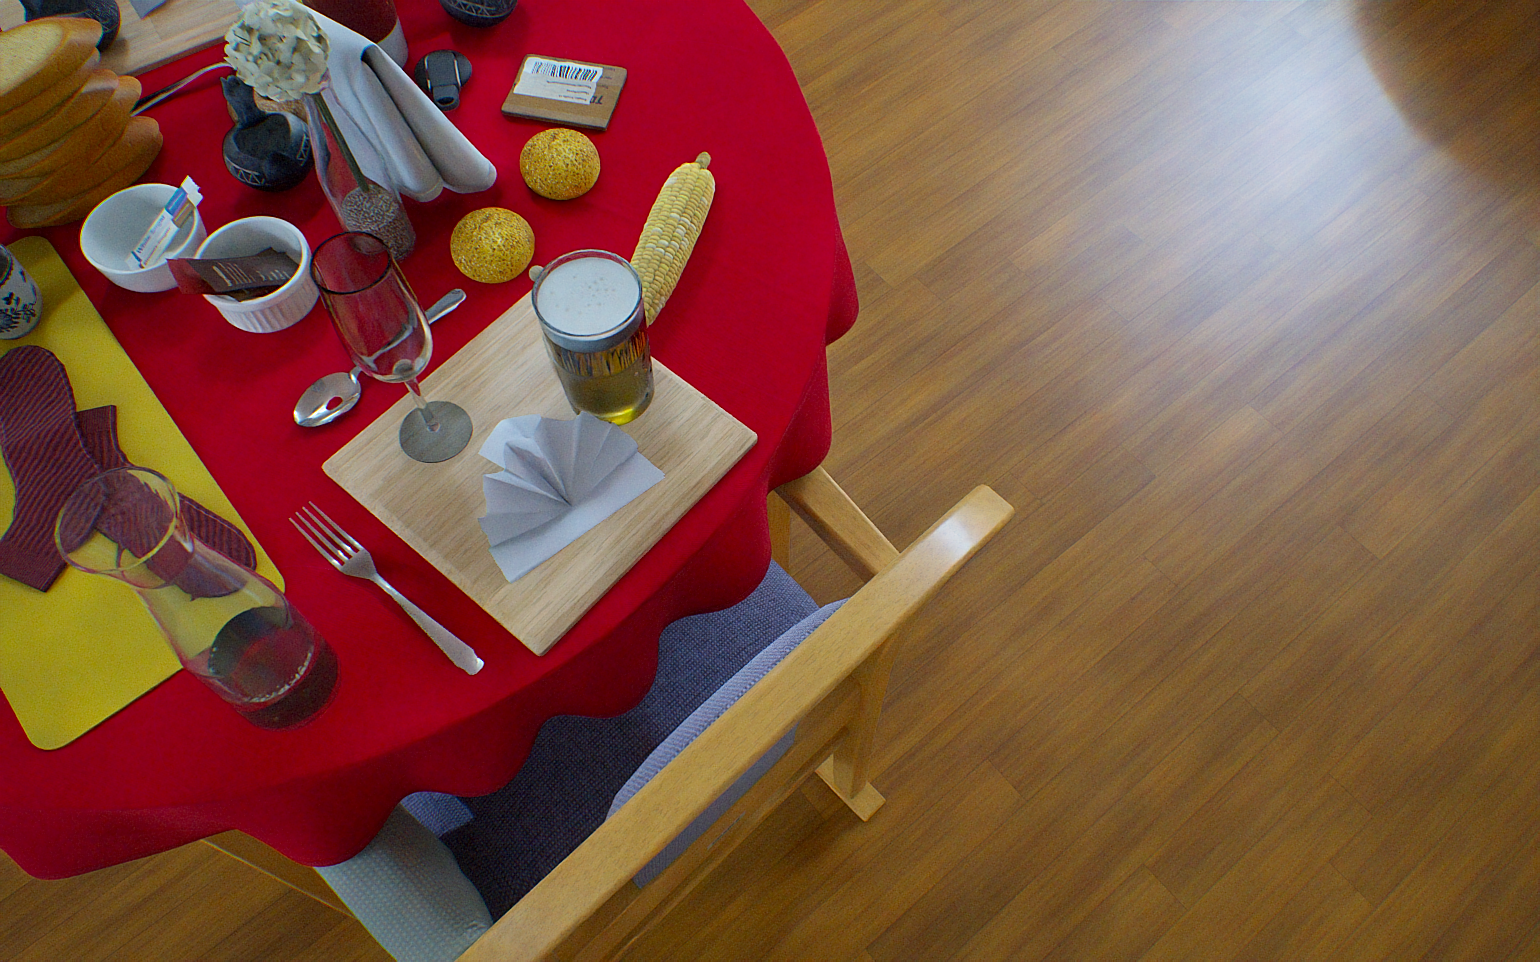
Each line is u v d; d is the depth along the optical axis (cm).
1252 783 162.9
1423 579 176.7
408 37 123.2
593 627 92.8
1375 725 166.5
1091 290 201.8
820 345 105.7
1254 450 187.1
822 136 218.6
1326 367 194.1
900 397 192.2
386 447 99.2
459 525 95.8
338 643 92.5
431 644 92.3
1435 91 222.4
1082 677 169.9
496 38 123.1
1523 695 168.3
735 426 100.0
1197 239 206.6
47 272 109.1
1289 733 166.1
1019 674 170.2
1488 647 171.7
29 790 87.3
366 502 97.2
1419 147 216.0
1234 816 160.8
